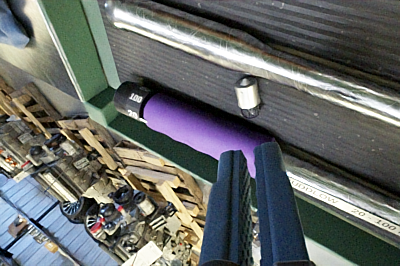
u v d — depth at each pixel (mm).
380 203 156
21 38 266
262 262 63
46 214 5910
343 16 117
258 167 94
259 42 135
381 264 189
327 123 160
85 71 248
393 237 195
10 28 253
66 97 2766
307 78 125
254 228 1572
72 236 5899
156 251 2097
